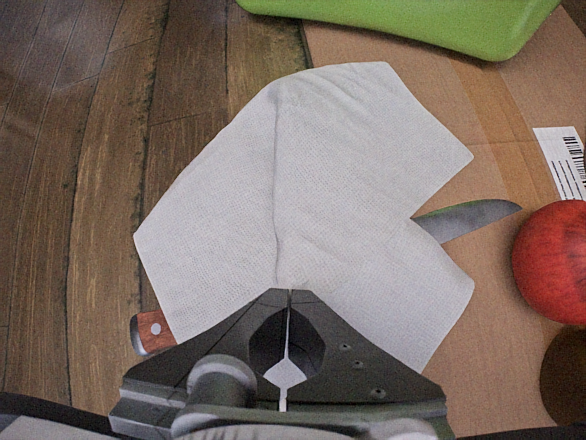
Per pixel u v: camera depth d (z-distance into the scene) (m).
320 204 0.175
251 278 0.185
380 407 0.069
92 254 0.210
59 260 0.211
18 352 0.190
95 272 0.206
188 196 0.207
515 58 0.236
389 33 0.234
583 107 0.215
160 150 0.232
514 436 0.062
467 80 0.229
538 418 0.150
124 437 0.059
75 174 0.234
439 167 0.205
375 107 0.216
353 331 0.108
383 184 0.192
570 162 0.200
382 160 0.202
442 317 0.168
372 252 0.169
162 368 0.078
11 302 0.203
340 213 0.176
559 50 0.237
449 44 0.216
